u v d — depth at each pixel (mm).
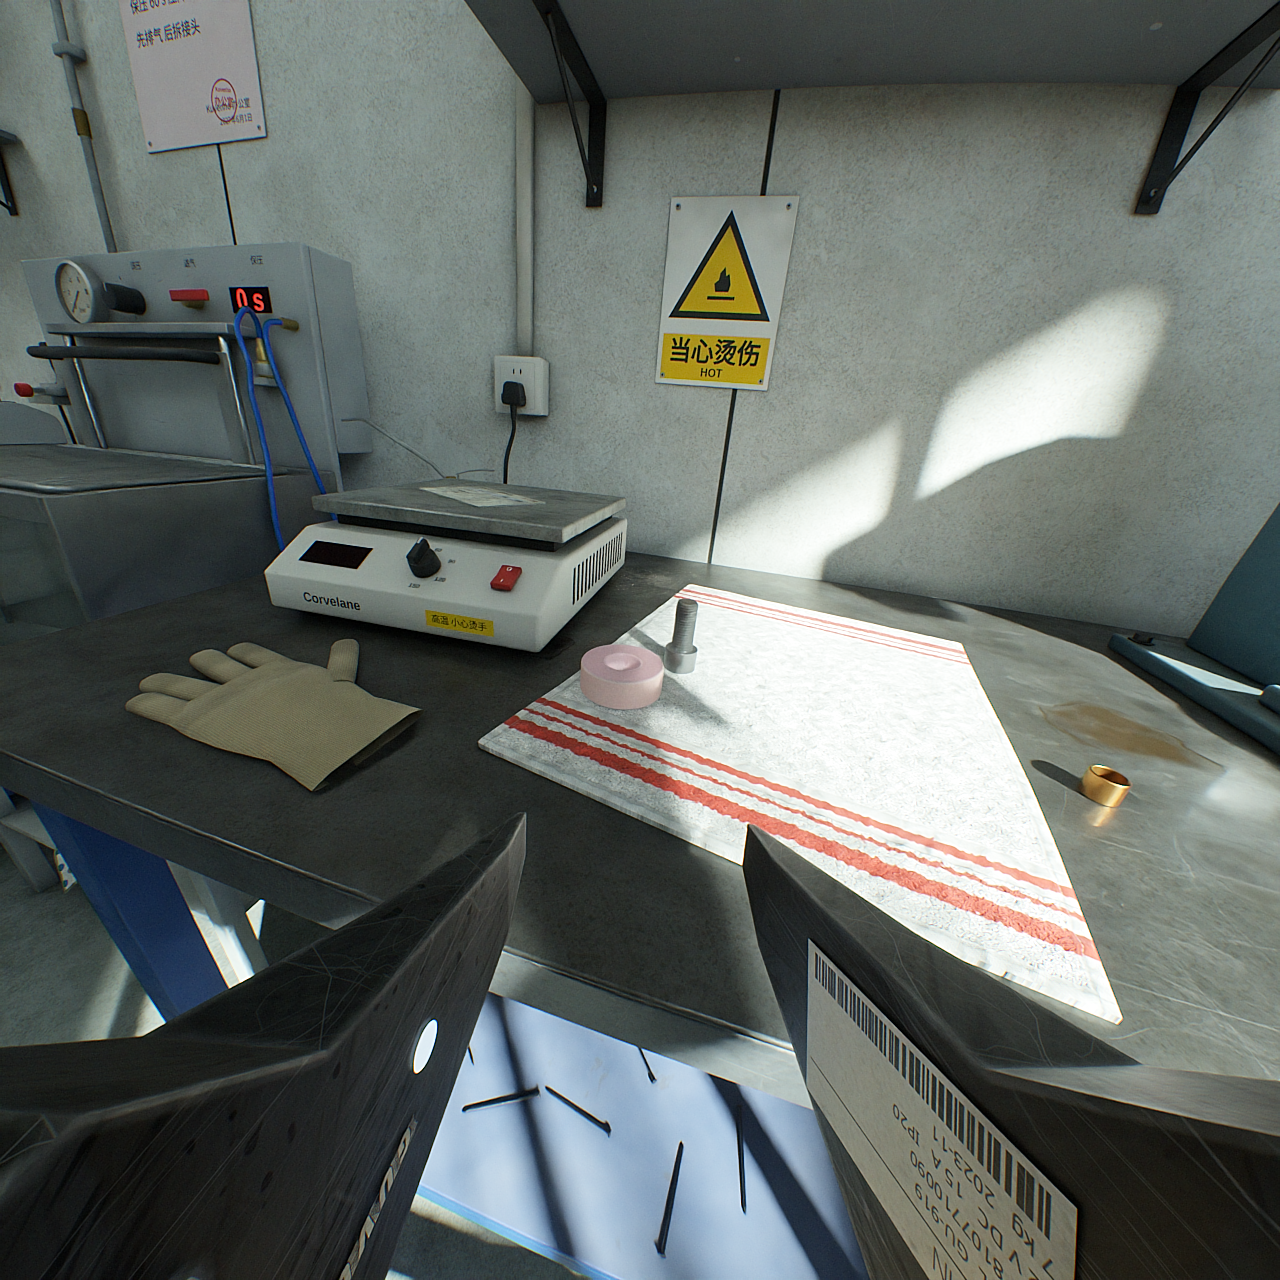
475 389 831
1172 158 502
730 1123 608
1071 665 539
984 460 670
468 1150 563
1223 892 249
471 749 313
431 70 665
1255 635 489
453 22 636
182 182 827
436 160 709
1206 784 342
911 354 647
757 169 615
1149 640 562
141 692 338
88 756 273
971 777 322
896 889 234
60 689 331
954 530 715
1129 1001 193
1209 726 428
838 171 593
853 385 680
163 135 798
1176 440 601
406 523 496
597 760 306
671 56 535
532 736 324
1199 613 666
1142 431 608
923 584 756
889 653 512
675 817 266
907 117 556
